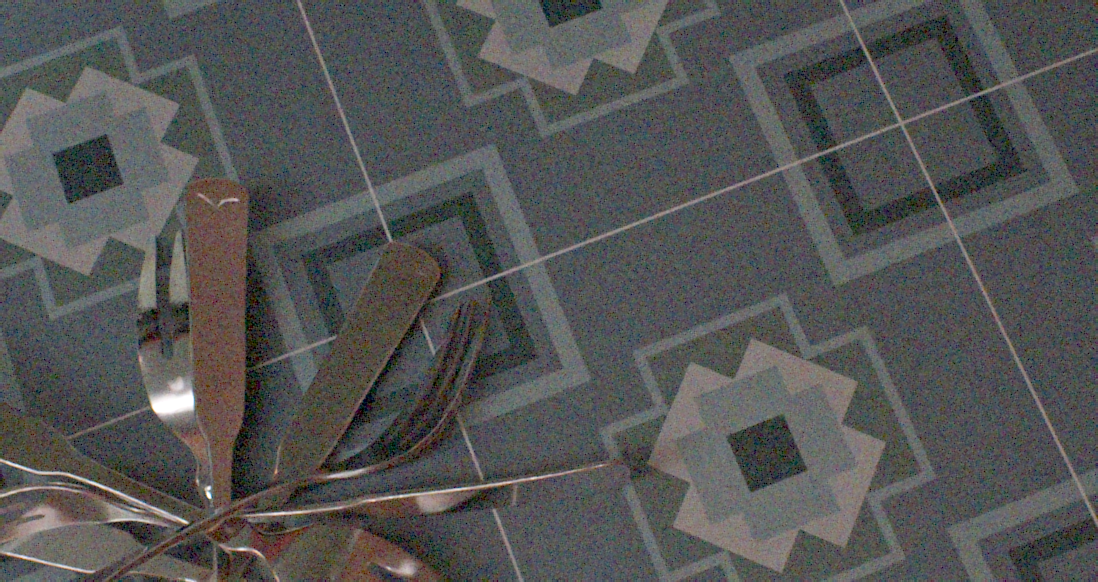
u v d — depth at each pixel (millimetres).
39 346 504
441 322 503
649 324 501
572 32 529
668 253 507
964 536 480
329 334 502
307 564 440
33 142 523
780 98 520
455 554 482
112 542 471
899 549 479
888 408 491
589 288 504
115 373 501
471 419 494
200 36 532
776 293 502
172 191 517
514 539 483
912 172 512
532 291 505
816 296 502
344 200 515
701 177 513
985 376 493
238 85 527
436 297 505
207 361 472
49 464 450
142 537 486
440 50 528
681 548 481
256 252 511
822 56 524
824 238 507
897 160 513
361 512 454
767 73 523
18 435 452
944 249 505
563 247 508
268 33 532
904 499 483
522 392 496
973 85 520
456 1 533
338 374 485
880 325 498
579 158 516
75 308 507
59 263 511
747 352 497
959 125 516
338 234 511
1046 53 522
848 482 485
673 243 508
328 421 482
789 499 484
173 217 515
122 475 452
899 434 489
